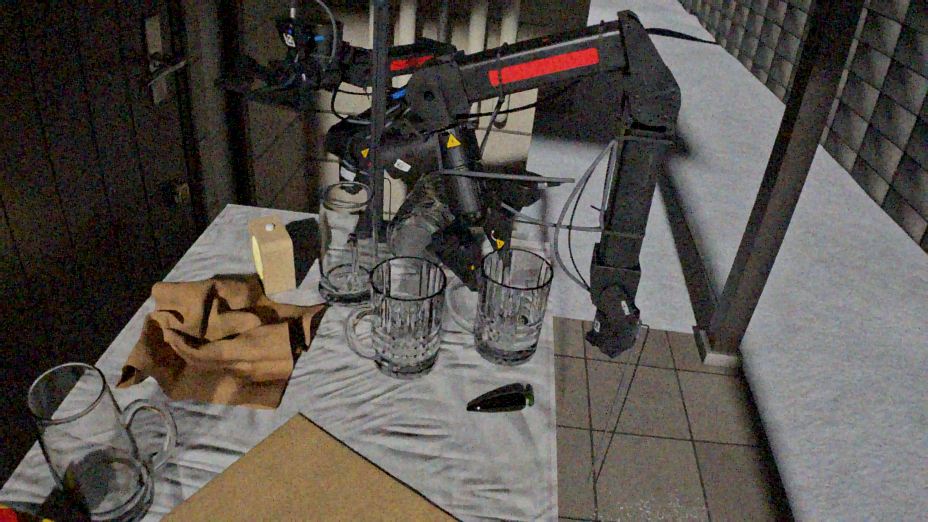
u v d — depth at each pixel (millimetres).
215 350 735
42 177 750
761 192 1694
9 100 664
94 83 831
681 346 2023
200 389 716
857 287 2259
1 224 683
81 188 841
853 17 1346
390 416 723
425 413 732
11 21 640
